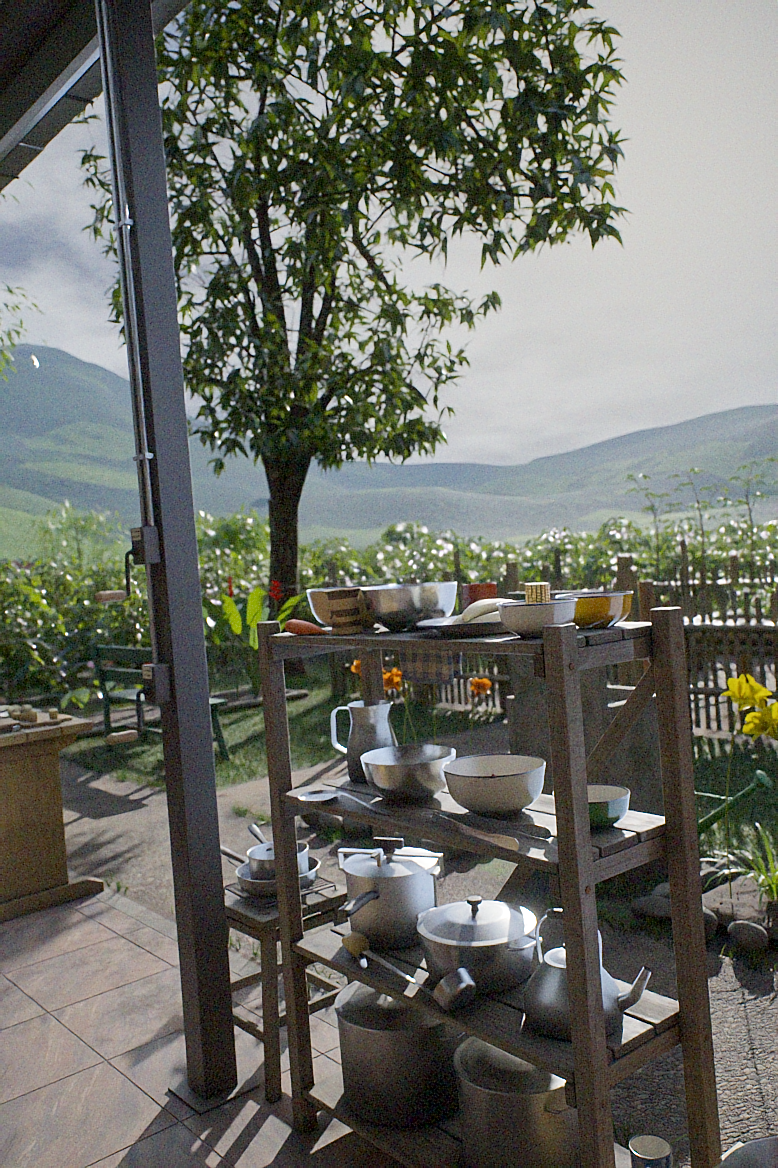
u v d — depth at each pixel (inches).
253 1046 114.71
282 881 96.29
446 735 297.16
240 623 383.62
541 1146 78.03
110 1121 101.73
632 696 79.81
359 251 340.66
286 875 96.06
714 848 173.80
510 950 80.88
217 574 512.07
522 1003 79.98
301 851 113.70
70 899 170.70
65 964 143.36
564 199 271.41
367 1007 92.60
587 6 276.57
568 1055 71.54
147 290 101.29
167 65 334.07
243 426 356.58
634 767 157.37
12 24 120.59
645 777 159.10
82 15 117.01
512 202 318.95
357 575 532.59
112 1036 120.04
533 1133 77.93
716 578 468.50
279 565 454.96
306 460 445.66
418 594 84.48
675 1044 76.48
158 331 101.94
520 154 275.32
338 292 529.92
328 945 94.74
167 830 212.17
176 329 103.24
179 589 102.74
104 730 312.95
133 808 234.44
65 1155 96.60
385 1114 89.15
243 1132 97.81
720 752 246.34
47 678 406.91
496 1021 77.30
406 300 491.29
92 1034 121.00
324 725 326.85
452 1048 90.21
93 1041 119.19
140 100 101.38
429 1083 88.94
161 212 102.51
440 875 93.96
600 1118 67.94
